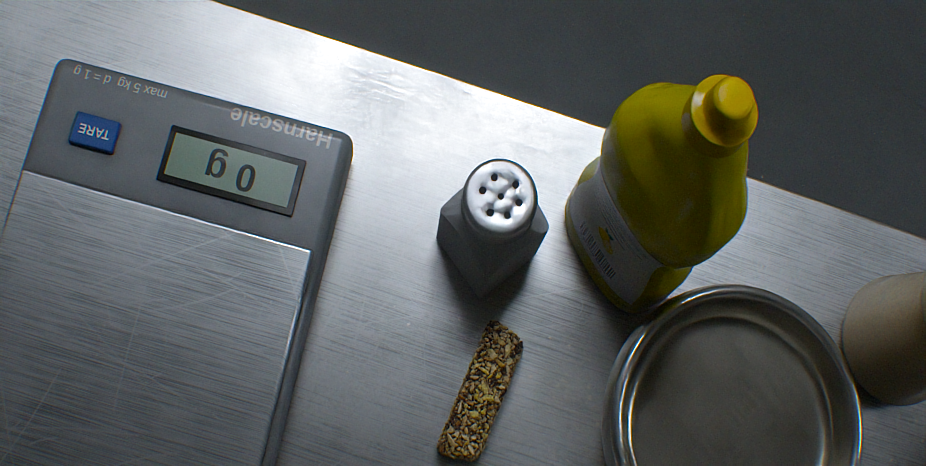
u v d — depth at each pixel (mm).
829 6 1742
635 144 535
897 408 680
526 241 623
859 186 1674
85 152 658
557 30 1704
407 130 704
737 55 1712
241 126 667
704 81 484
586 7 1716
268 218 655
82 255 635
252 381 624
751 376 652
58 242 635
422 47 1685
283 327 632
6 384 615
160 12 713
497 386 654
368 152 699
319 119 702
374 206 691
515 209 596
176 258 637
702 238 533
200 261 638
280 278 638
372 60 713
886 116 1704
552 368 674
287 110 702
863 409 679
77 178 654
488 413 650
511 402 668
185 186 655
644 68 1698
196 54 708
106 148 655
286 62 710
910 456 673
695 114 480
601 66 1694
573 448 663
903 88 1717
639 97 541
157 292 632
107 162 657
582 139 709
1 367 617
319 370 666
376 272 682
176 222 642
